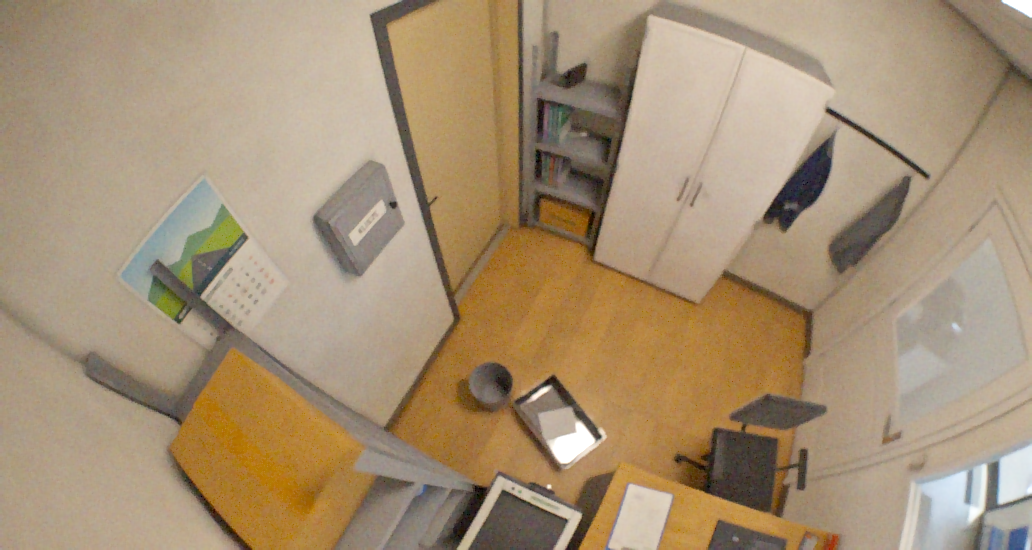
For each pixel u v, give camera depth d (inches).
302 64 31.02
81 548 5.63
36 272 12.42
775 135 55.47
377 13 35.53
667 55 55.26
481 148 89.96
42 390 10.29
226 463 19.94
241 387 23.11
